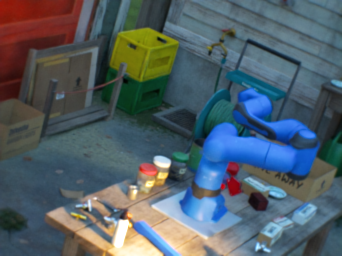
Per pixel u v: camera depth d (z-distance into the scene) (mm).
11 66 6047
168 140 6362
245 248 3566
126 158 5910
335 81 5767
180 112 6783
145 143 6209
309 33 6294
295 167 3574
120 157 5899
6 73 6034
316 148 3559
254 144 3518
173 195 3820
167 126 6547
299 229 3844
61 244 4734
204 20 6719
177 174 3938
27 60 5680
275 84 6495
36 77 5751
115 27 6659
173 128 6523
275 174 4162
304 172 3589
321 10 6219
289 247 3671
